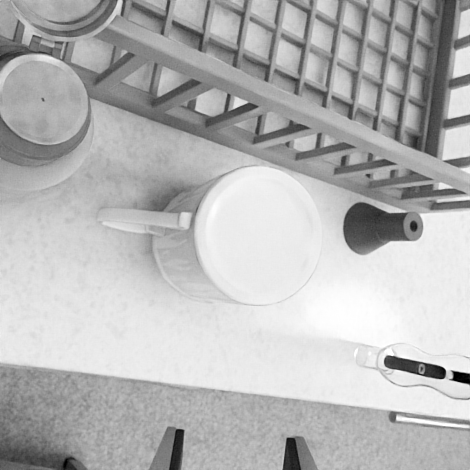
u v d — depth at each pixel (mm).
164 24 341
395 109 461
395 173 446
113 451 1276
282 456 1531
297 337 402
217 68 260
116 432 1281
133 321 336
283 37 396
